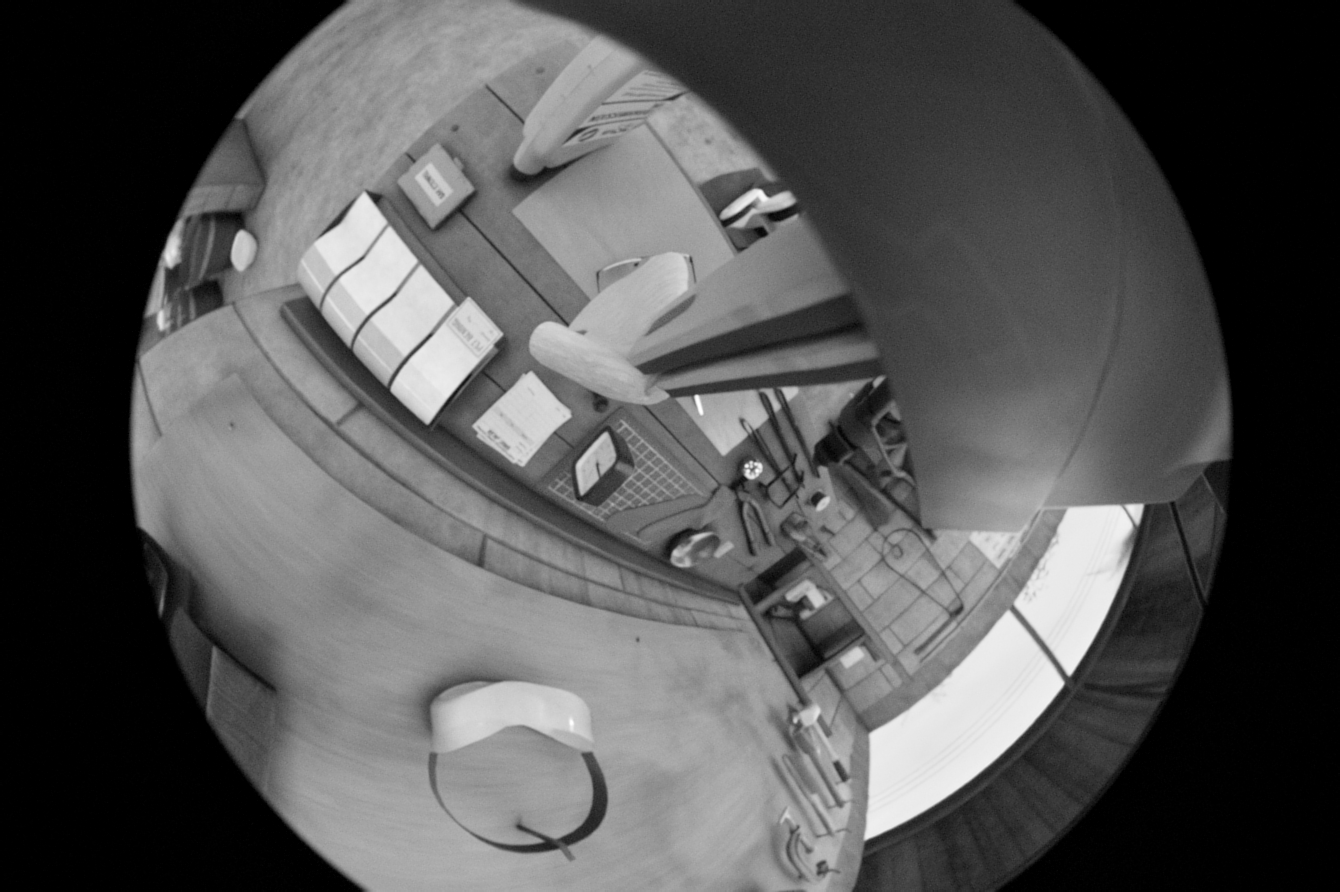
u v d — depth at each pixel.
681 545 0.750
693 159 0.858
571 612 0.351
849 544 1.874
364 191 0.108
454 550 0.283
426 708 0.100
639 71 0.094
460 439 0.400
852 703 1.127
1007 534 1.069
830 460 0.432
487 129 0.171
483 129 0.168
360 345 0.189
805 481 0.839
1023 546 0.932
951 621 1.064
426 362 0.258
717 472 0.664
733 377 0.054
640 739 0.237
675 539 0.749
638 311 0.128
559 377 0.421
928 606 1.236
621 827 0.101
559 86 0.107
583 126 0.159
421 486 0.290
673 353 0.057
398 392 0.245
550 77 0.148
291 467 0.095
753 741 0.360
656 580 0.713
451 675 0.145
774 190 0.767
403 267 0.199
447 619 0.187
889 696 1.016
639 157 0.275
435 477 0.324
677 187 0.318
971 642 0.880
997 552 1.070
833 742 0.592
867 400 0.309
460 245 0.256
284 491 0.080
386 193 0.151
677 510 0.672
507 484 0.448
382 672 0.090
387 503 0.223
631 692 0.304
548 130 0.154
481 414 0.397
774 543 0.942
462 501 0.350
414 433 0.305
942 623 1.101
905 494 1.799
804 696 0.739
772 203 0.562
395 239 0.173
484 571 0.275
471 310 0.270
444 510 0.310
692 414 0.550
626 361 0.079
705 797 0.187
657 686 0.351
